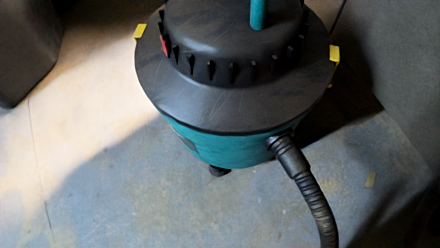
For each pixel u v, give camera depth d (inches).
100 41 36.37
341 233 24.11
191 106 15.91
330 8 23.65
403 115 21.04
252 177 27.03
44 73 33.32
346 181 26.25
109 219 25.82
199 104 15.82
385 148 27.45
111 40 36.27
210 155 21.99
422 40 16.16
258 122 15.51
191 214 25.76
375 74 22.26
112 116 30.89
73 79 33.72
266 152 22.00
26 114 31.86
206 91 15.79
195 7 14.63
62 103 32.17
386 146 27.54
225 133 15.65
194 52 14.41
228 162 22.91
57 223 25.74
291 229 24.64
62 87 33.28
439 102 16.94
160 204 26.31
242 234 24.72
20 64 29.25
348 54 24.47
